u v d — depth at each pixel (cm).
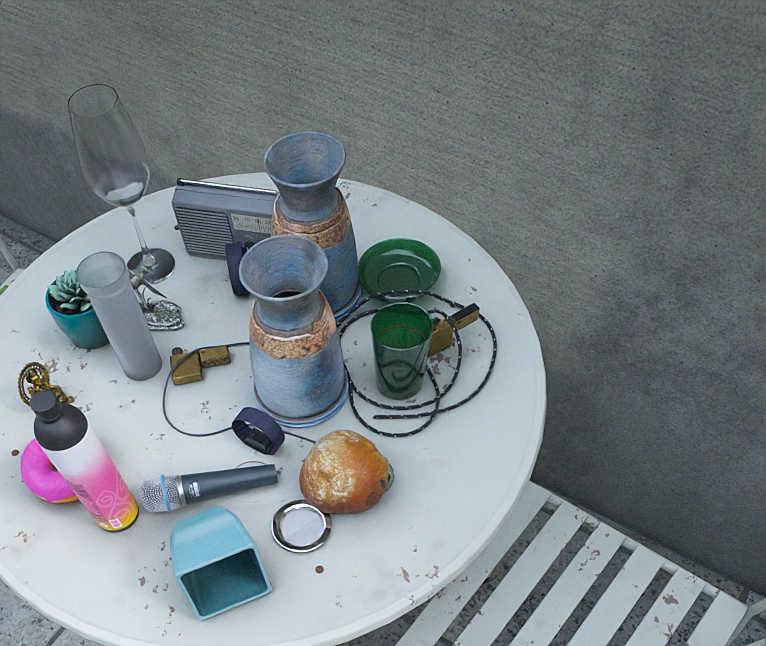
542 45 91.1
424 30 98.2
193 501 82.8
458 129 107.0
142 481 86.8
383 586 79.0
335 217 82.7
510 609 106.3
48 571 82.7
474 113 103.5
